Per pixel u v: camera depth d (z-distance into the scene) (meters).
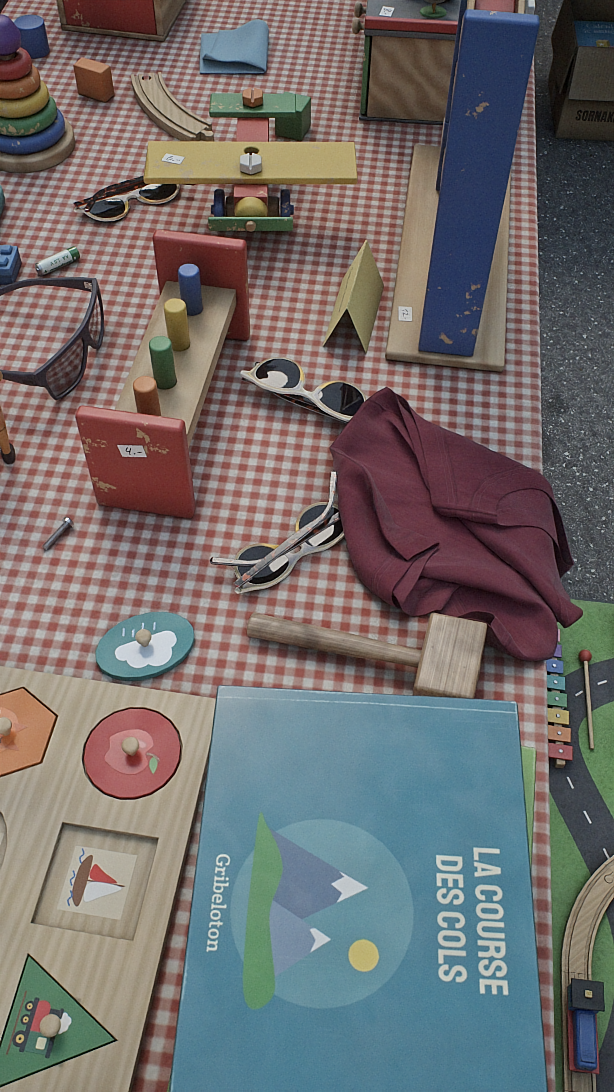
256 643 0.815
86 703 0.768
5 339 1.024
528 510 0.889
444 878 0.560
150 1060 0.633
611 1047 1.308
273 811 0.582
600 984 1.288
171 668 0.798
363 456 0.933
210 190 1.179
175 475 0.839
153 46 1.373
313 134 1.252
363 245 1.039
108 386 0.986
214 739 0.608
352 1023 0.515
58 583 0.847
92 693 0.773
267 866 0.563
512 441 0.950
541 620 0.825
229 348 1.021
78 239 1.121
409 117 1.263
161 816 0.716
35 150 1.184
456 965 0.533
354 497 0.872
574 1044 1.271
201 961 0.532
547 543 0.871
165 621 0.818
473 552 0.867
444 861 0.566
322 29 1.408
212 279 0.966
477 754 0.605
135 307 1.056
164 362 0.864
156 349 0.853
